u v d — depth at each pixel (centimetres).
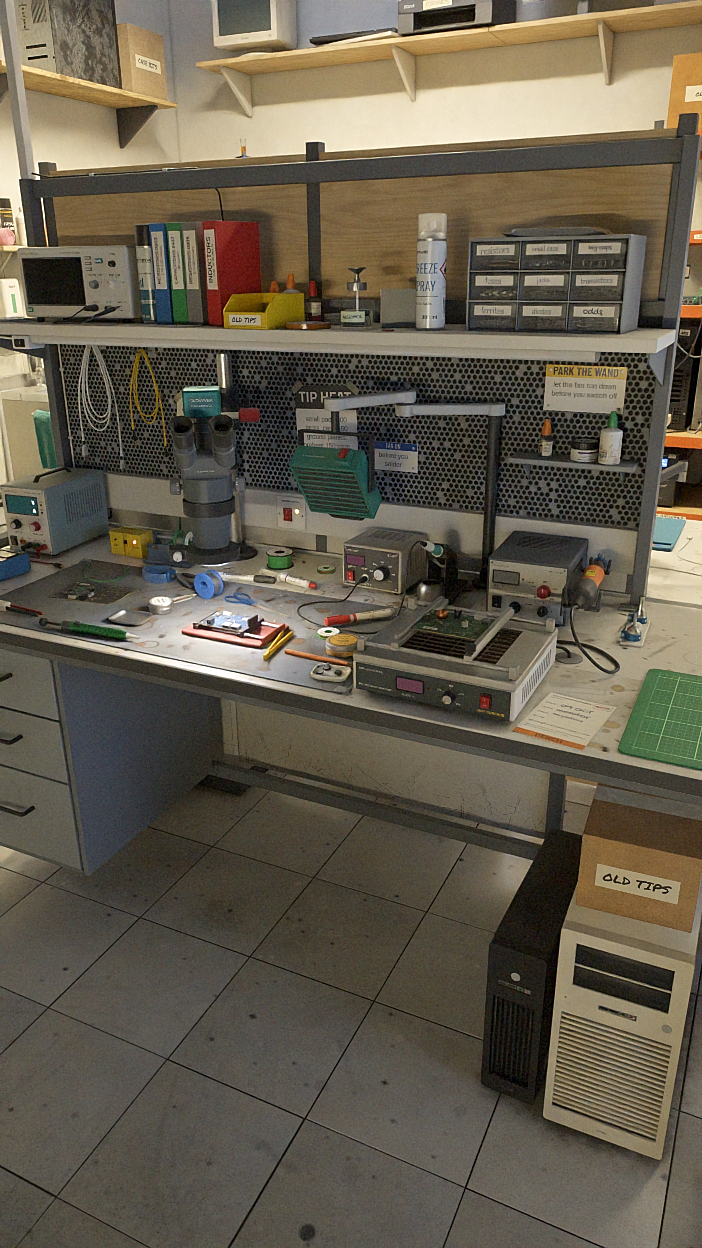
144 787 208.4
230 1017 179.2
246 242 174.8
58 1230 139.8
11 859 227.9
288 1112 159.2
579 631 162.9
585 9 370.8
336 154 176.3
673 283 152.0
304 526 202.1
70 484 208.5
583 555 171.3
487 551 183.1
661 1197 143.8
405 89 424.7
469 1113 158.4
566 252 155.6
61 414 222.6
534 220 164.6
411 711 134.4
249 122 463.4
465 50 407.3
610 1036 144.4
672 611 171.7
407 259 177.3
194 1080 165.4
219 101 466.5
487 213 167.8
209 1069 167.6
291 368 192.4
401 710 134.7
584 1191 144.8
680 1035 138.3
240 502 208.1
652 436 162.0
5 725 188.8
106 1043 173.5
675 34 371.3
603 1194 144.3
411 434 185.5
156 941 199.6
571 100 396.1
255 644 156.2
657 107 382.9
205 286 176.2
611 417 161.6
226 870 222.8
